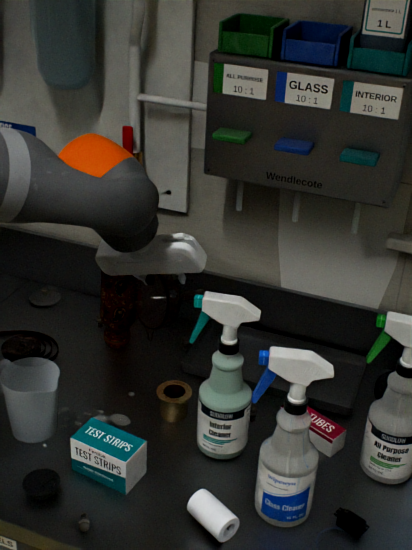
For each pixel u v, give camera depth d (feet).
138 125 4.708
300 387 3.459
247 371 4.890
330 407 4.552
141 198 3.689
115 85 4.780
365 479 4.095
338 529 3.778
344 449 4.298
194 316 5.394
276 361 3.395
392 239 4.514
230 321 3.836
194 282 5.258
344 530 3.773
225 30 4.071
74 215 3.527
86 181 3.496
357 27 4.138
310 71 3.906
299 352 3.419
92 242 5.497
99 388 4.686
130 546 3.626
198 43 4.514
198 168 4.898
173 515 3.809
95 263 5.508
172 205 5.030
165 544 3.646
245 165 4.286
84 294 5.674
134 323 5.354
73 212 3.512
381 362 4.994
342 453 4.268
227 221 4.998
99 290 5.611
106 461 3.876
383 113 3.864
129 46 4.472
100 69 4.767
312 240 4.829
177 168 4.888
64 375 4.786
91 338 5.164
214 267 5.203
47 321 5.326
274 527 3.770
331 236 4.767
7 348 4.966
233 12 4.352
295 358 3.381
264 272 5.073
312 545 3.682
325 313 4.981
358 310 4.879
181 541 3.667
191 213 5.073
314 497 3.961
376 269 4.756
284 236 4.890
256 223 4.925
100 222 3.611
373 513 3.882
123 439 3.953
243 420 4.077
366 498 3.972
